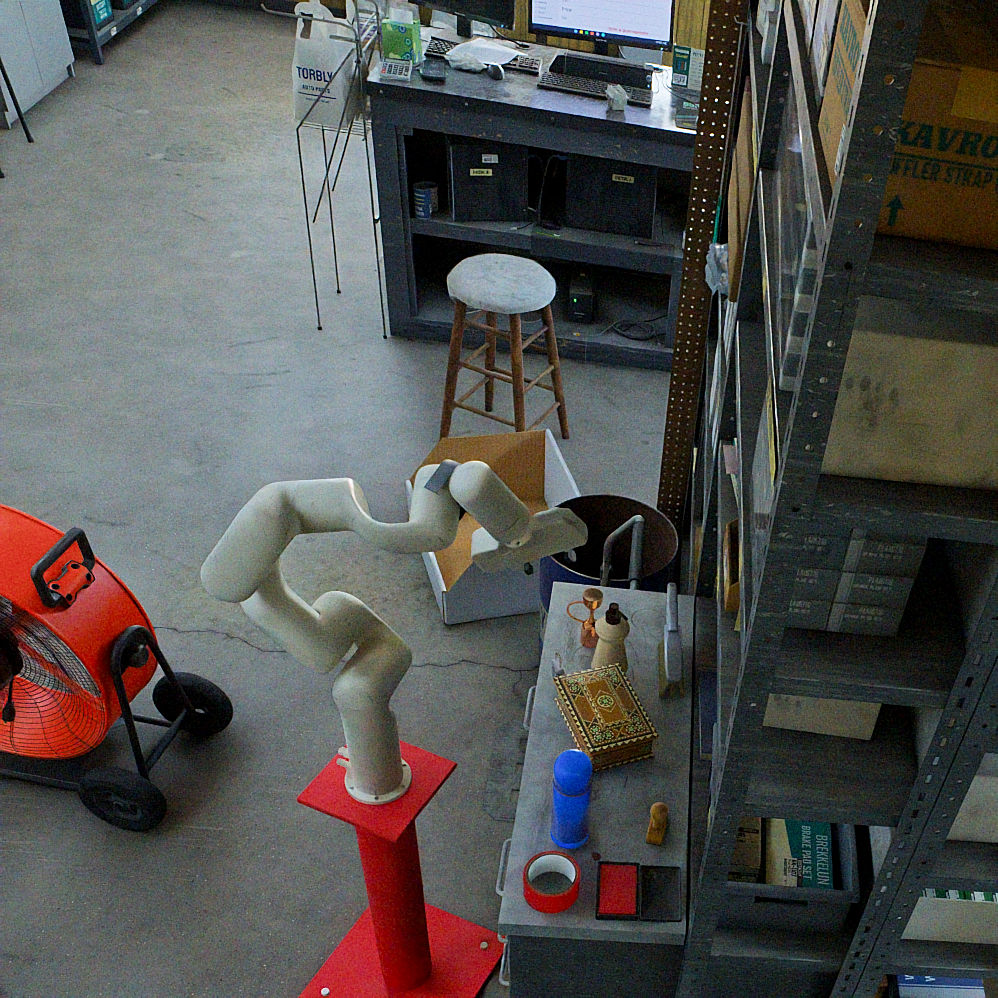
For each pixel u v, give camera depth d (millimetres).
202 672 3245
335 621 1925
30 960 2564
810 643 1409
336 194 5503
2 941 2584
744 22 2436
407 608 3572
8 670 2608
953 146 974
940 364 1117
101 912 2676
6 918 2625
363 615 1980
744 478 1637
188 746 3055
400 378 4474
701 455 2841
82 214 4955
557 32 4342
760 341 1933
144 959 2612
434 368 4567
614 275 5195
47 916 2645
